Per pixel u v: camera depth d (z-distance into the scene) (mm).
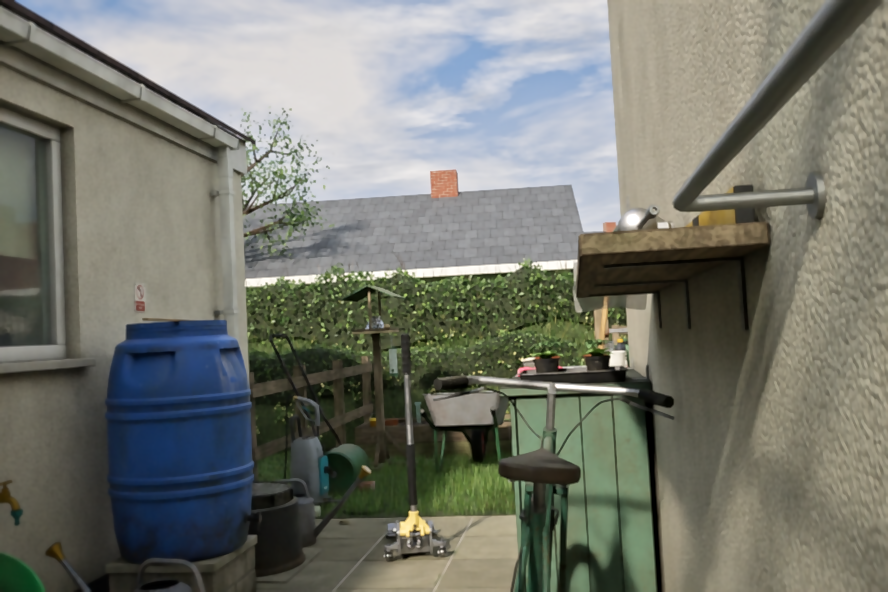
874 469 696
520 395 2758
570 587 2728
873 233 667
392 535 4428
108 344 3720
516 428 2800
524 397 2776
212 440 3377
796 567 976
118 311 3817
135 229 4010
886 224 638
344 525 5017
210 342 3448
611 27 3675
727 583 1469
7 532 2999
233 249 4866
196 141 4683
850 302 732
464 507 5303
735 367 1277
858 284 708
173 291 4356
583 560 2726
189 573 3333
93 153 3690
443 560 4133
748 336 1169
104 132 3789
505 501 5403
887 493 670
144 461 3307
